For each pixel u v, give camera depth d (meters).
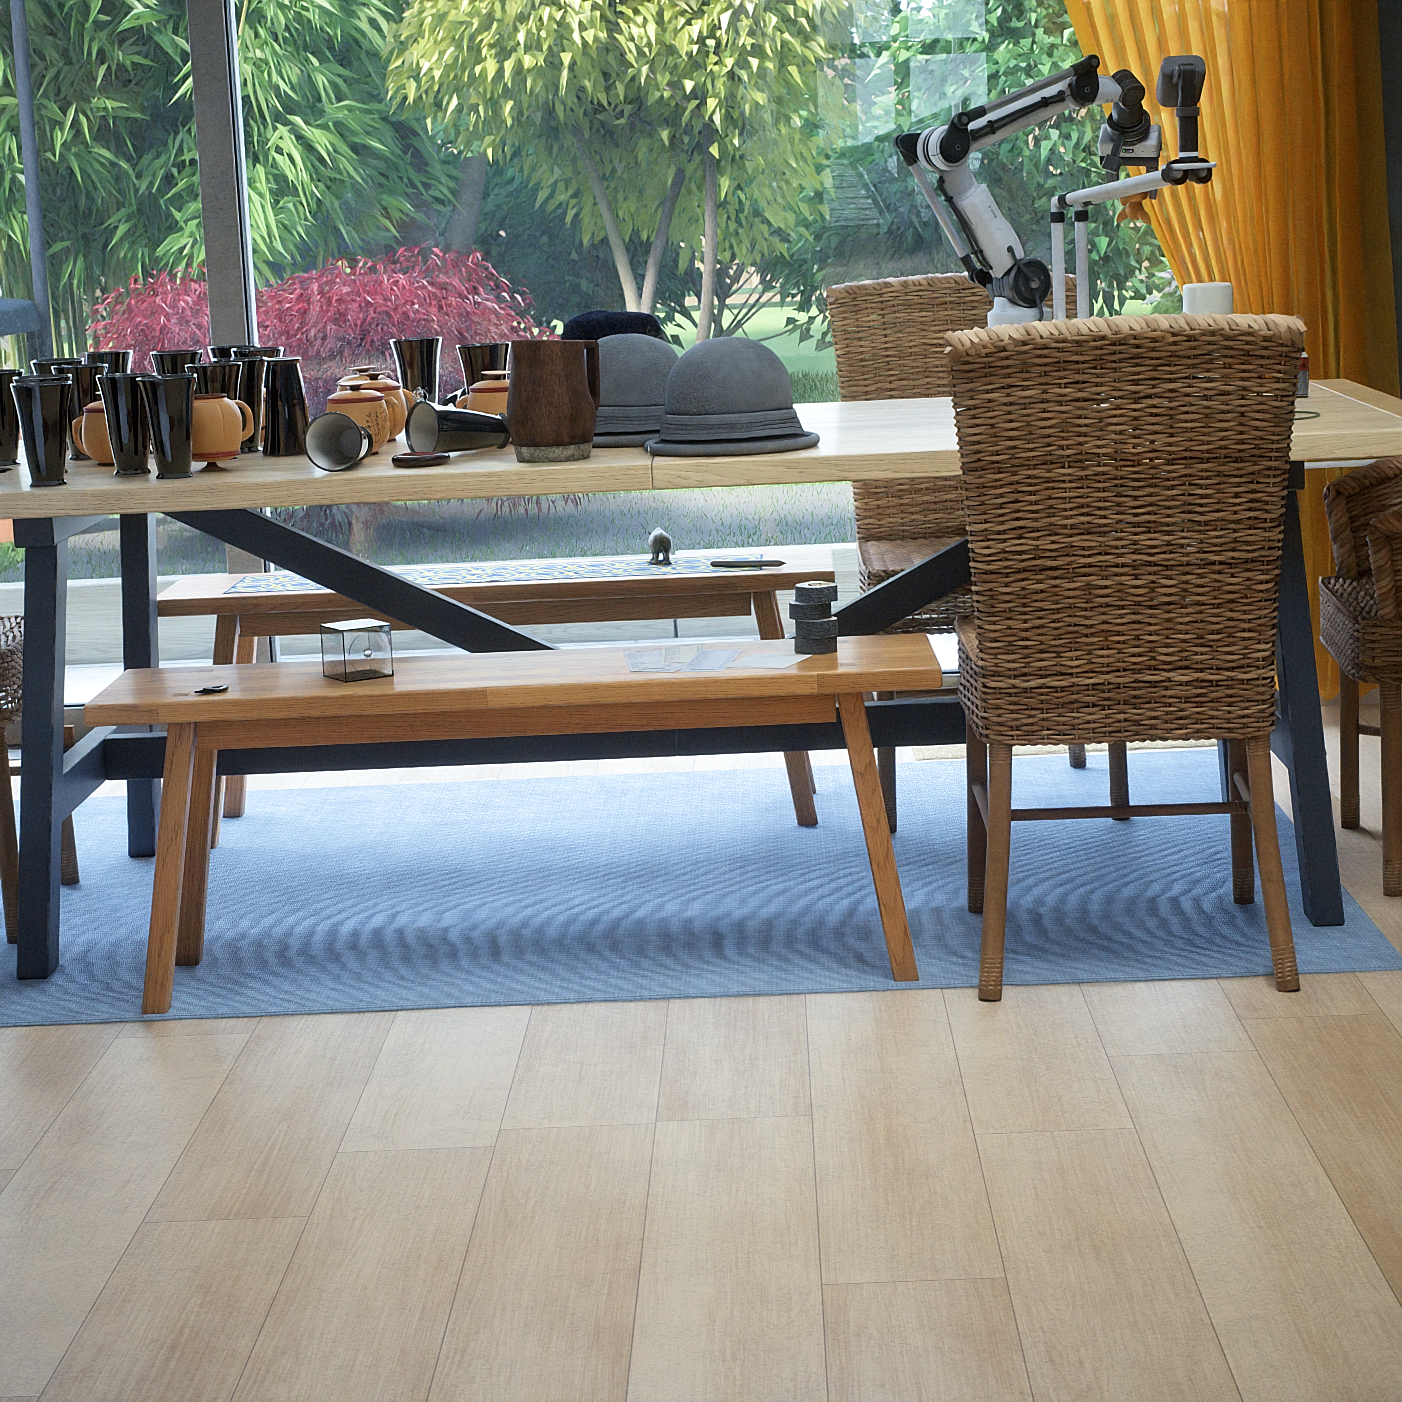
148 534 5.260
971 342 4.070
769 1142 3.682
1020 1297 3.143
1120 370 4.060
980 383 4.090
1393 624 4.665
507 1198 3.525
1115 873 4.946
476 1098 3.915
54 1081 4.081
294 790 5.955
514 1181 3.584
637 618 5.408
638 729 4.339
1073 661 4.207
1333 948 4.422
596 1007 4.316
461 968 4.547
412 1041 4.189
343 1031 4.256
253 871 5.263
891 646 4.471
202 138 6.299
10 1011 4.427
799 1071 3.964
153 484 4.446
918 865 5.068
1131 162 4.986
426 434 4.688
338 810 5.741
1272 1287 3.137
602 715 4.336
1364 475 5.138
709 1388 2.947
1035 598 4.186
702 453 4.456
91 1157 3.750
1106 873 4.948
